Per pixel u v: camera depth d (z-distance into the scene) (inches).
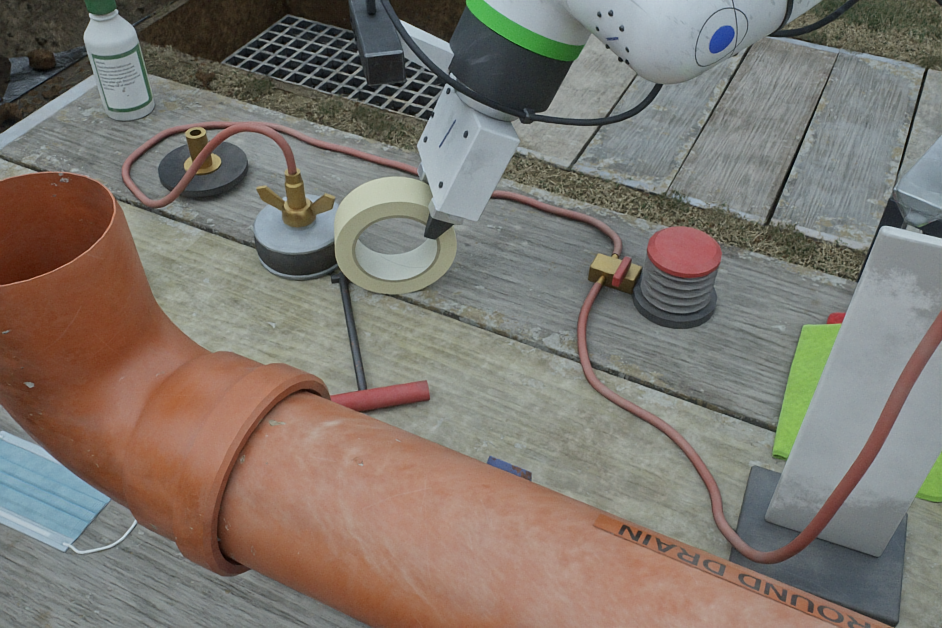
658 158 87.45
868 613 26.02
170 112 45.03
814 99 95.26
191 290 35.93
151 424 21.08
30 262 23.40
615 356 33.60
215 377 21.75
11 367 20.49
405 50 29.50
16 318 19.51
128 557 27.54
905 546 28.03
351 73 126.81
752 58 101.25
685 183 84.63
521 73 29.25
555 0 27.75
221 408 20.79
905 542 27.66
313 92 95.57
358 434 20.93
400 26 27.73
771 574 26.79
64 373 20.82
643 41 24.19
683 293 33.93
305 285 36.19
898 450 24.14
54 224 23.02
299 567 20.15
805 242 78.75
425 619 19.10
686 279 33.35
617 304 35.56
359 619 20.38
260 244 36.02
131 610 26.33
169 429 20.94
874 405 23.47
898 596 26.33
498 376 32.85
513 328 34.58
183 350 22.91
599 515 19.75
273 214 36.85
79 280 19.75
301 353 33.57
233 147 41.75
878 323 21.82
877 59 101.26
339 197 40.26
